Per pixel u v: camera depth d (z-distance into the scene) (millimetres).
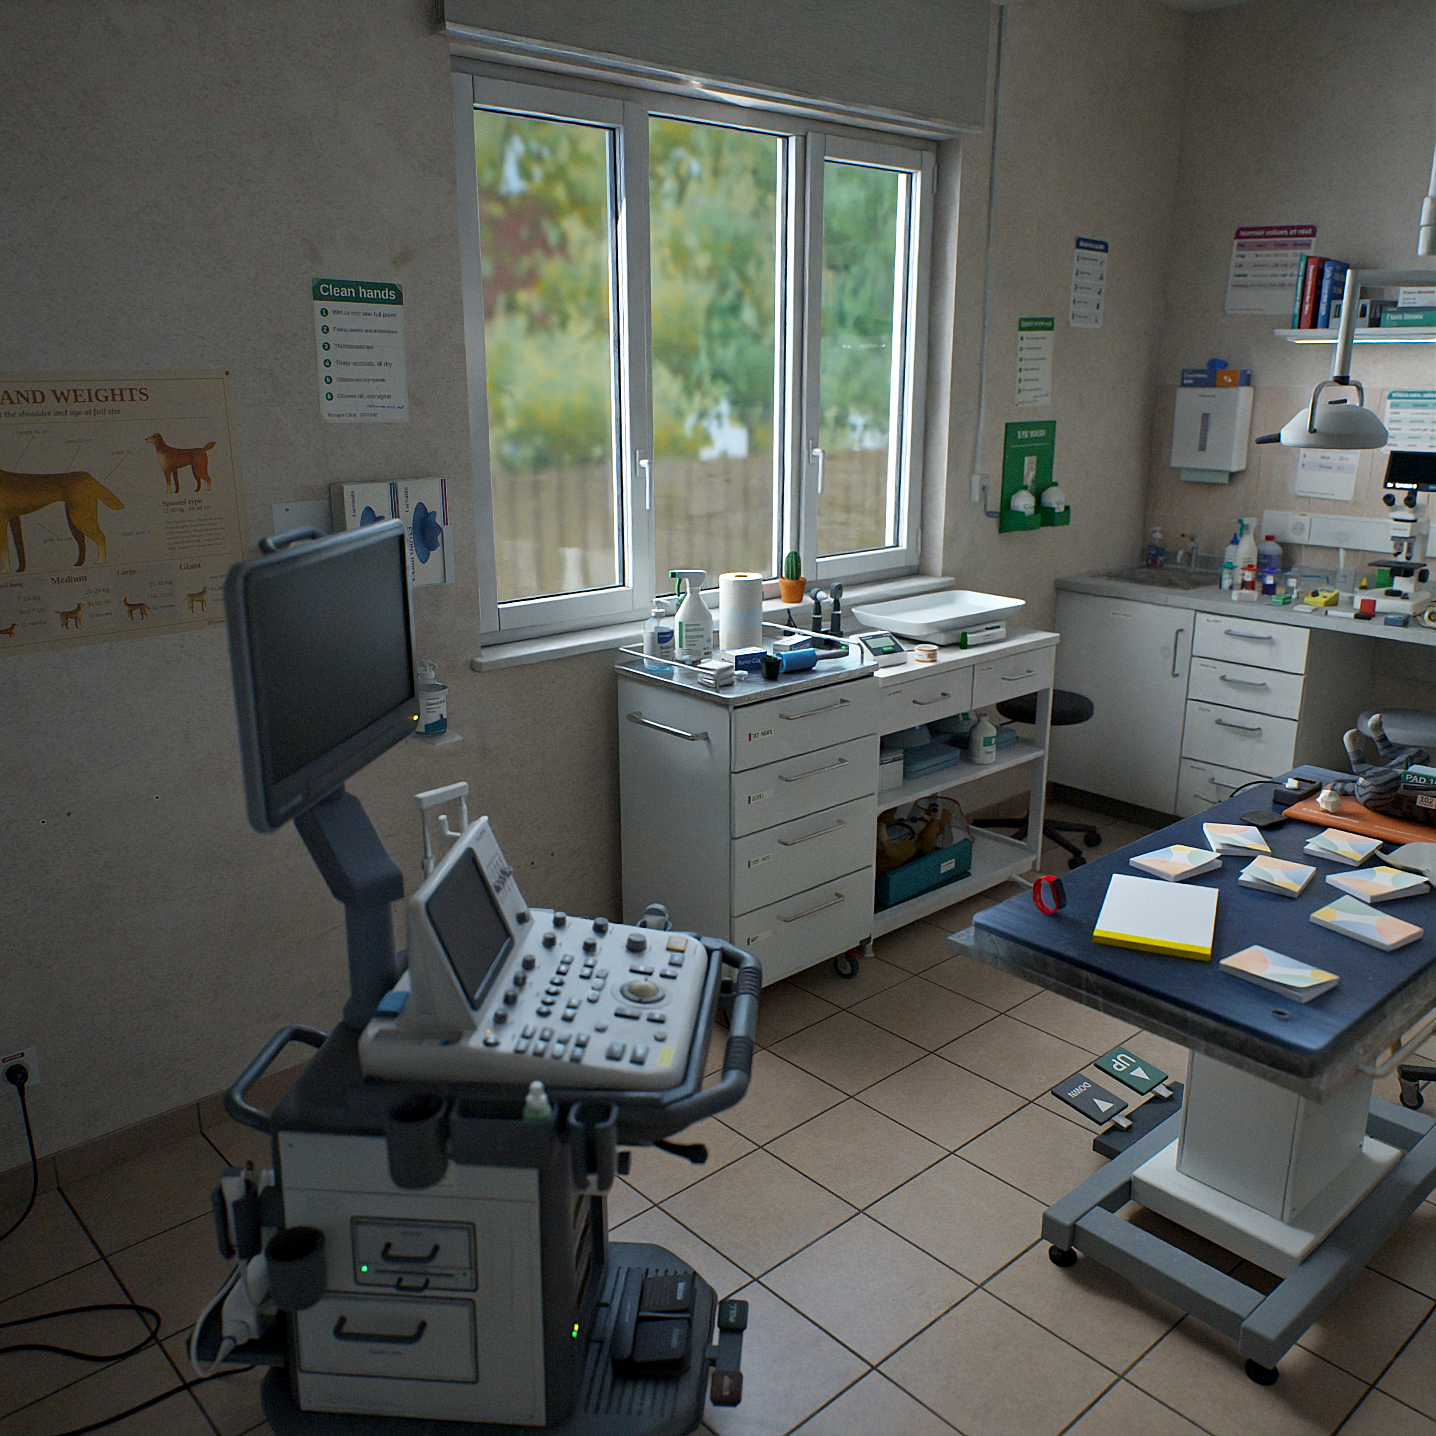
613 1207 2632
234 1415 2112
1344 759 4540
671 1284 2144
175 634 2632
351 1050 1837
